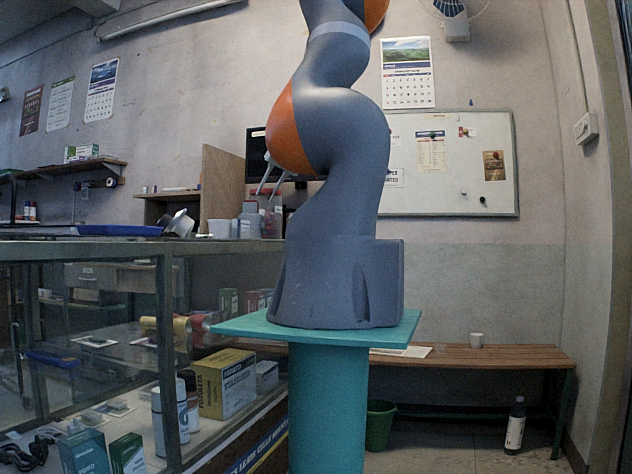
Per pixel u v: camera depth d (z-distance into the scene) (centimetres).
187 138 248.6
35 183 296.7
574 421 144.0
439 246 203.2
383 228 211.9
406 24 207.9
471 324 197.7
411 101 207.1
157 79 257.5
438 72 203.0
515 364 152.7
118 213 265.2
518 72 189.8
